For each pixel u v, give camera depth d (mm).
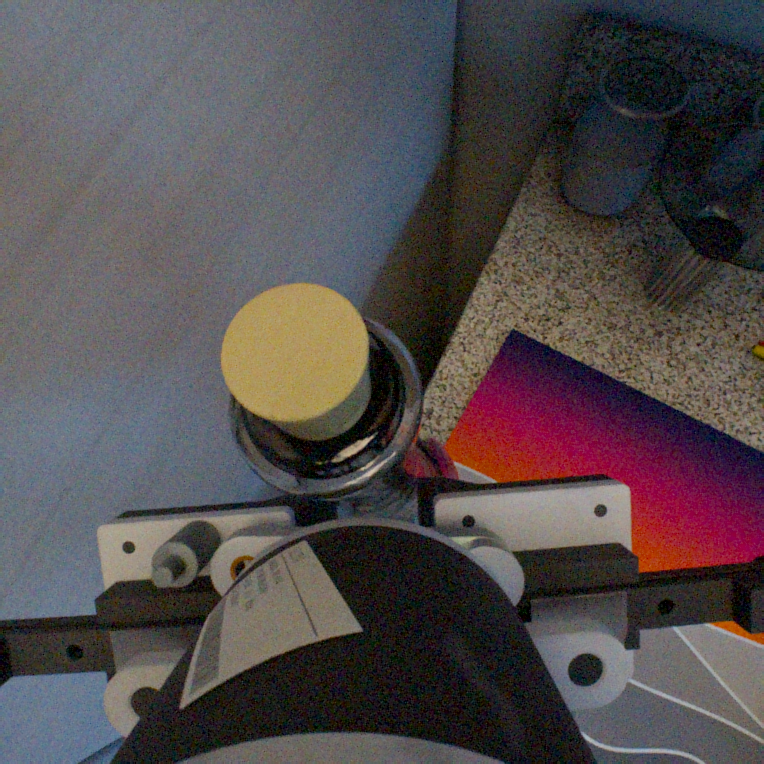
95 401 201
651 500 359
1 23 117
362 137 329
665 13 369
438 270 730
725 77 375
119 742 367
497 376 399
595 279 423
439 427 393
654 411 380
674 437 372
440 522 100
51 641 91
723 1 345
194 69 179
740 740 308
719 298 408
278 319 67
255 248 266
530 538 101
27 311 157
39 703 243
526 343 406
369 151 348
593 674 76
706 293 411
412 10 319
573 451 375
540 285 426
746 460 362
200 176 205
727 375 387
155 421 245
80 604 245
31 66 128
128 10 146
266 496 435
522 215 450
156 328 218
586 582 94
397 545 66
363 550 63
